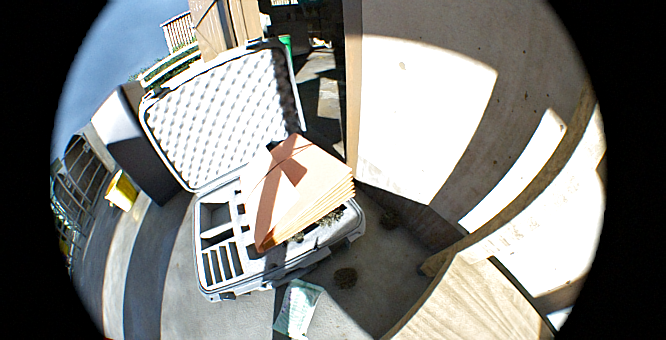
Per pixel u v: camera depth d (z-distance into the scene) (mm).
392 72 224
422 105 217
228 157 471
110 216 442
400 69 209
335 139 736
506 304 89
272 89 422
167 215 497
